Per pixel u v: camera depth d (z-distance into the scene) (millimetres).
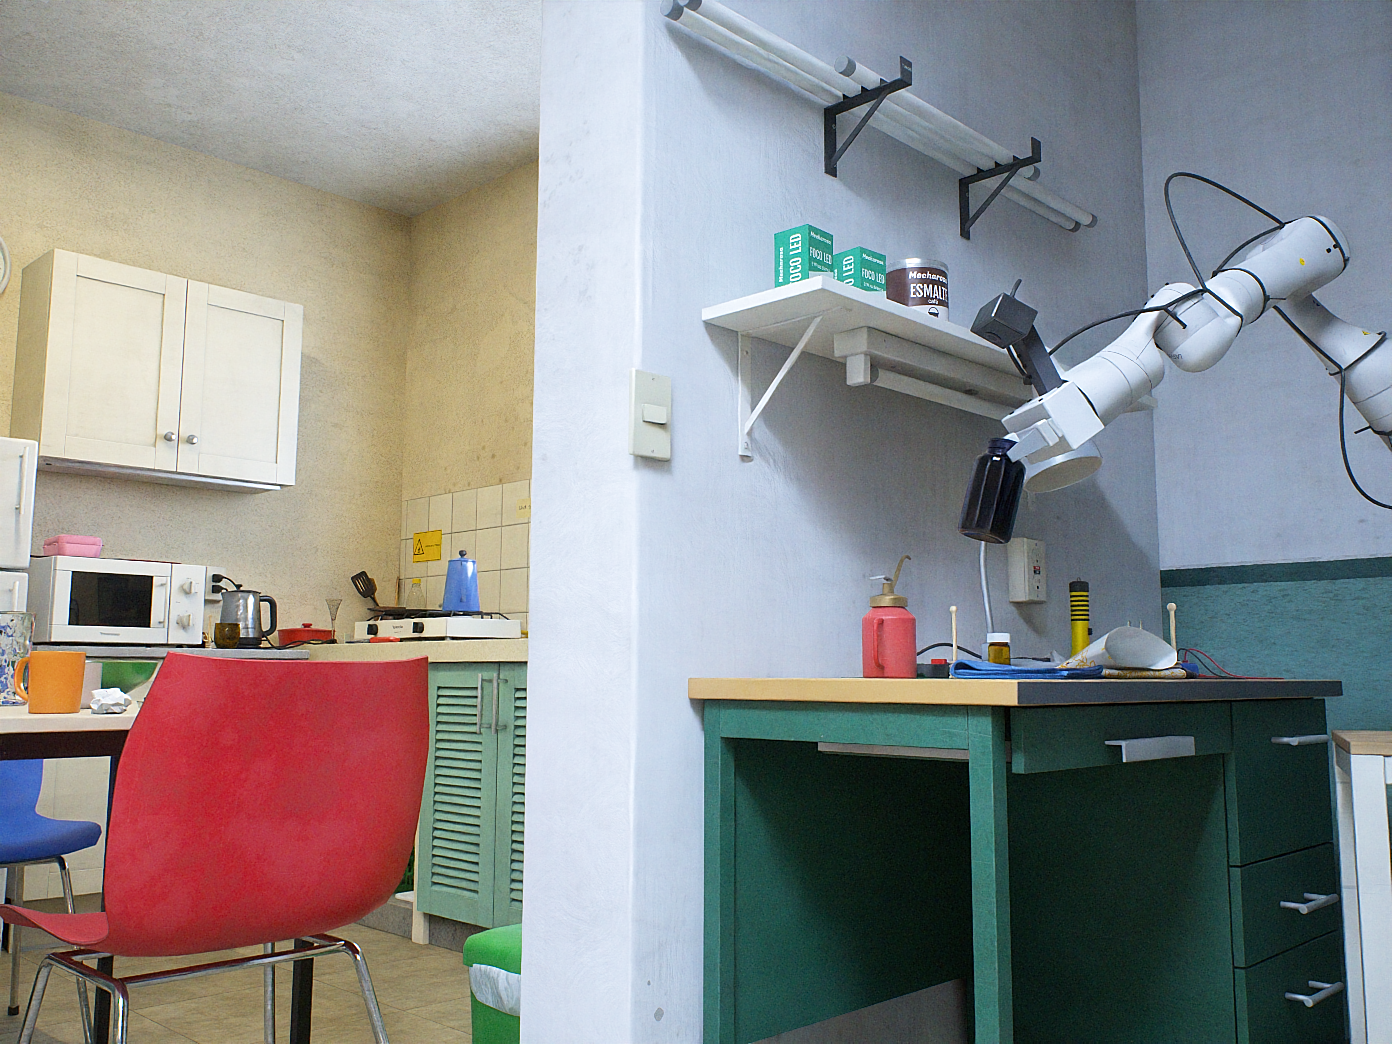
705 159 1790
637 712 1602
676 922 1620
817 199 1974
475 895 3495
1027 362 1383
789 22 1961
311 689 1619
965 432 2230
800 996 1708
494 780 3474
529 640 1763
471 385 4740
